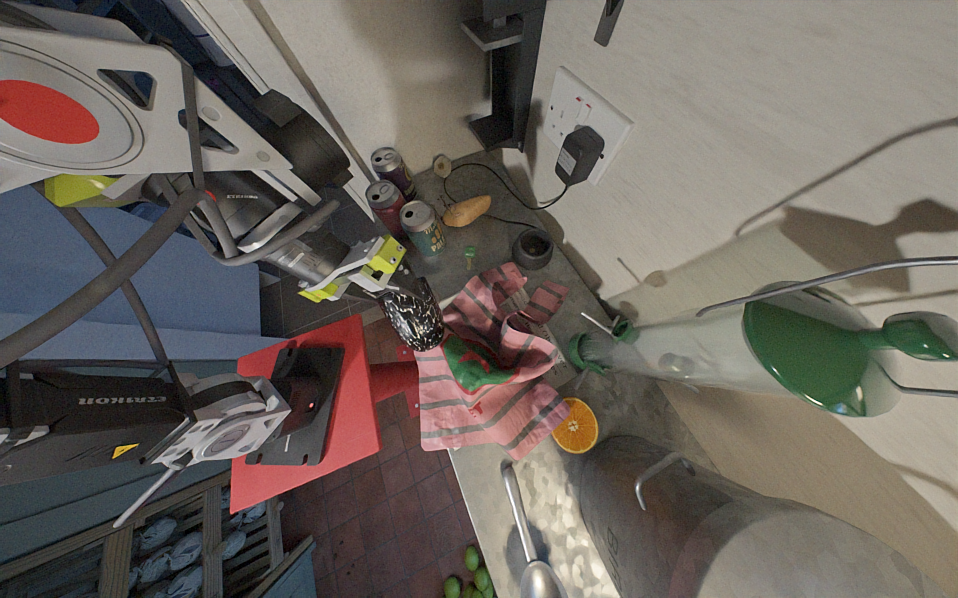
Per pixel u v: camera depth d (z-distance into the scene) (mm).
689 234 210
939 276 105
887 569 116
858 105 107
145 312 176
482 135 400
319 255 178
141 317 175
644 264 275
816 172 128
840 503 182
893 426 138
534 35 269
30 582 471
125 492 516
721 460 290
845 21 101
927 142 96
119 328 631
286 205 163
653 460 227
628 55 194
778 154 139
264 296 1384
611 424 312
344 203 1680
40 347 491
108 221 749
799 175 134
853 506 175
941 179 96
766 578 118
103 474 502
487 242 445
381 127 421
